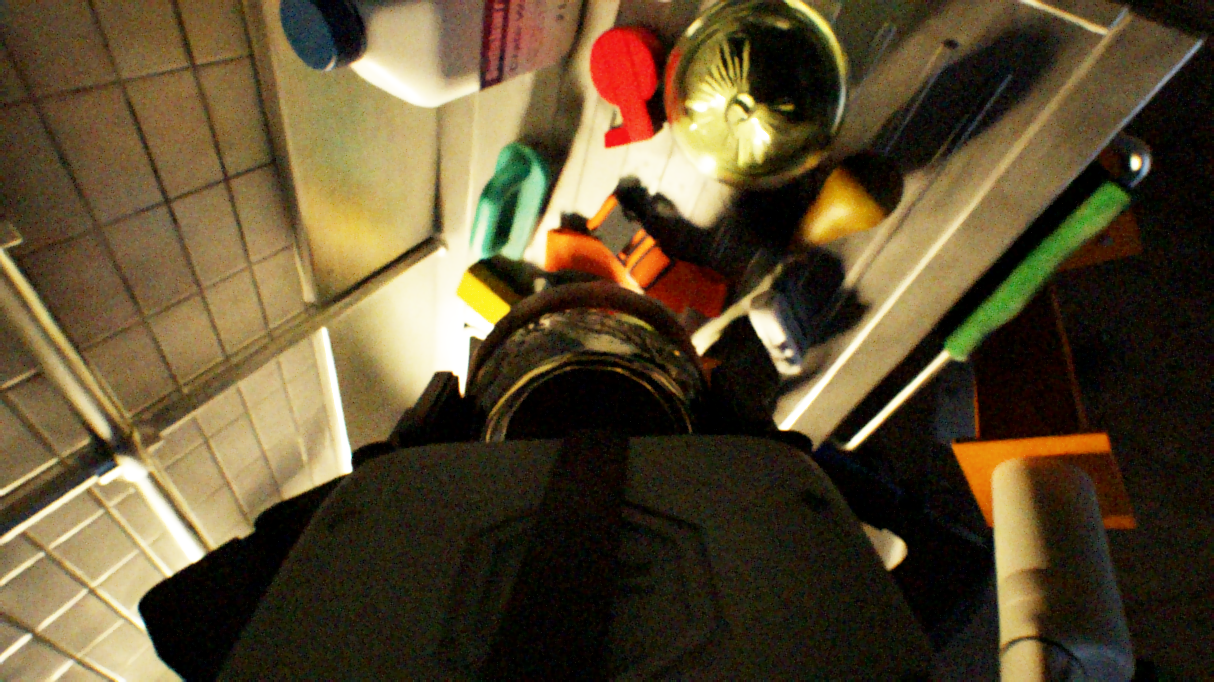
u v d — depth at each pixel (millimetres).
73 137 367
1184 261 1106
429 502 96
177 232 464
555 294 182
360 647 70
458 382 175
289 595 79
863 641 72
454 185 709
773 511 95
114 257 429
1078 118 392
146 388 513
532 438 224
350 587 79
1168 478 1365
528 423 226
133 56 375
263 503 772
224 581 106
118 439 466
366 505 96
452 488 99
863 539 91
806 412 658
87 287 422
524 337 159
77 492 503
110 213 411
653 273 613
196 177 455
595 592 71
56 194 375
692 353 182
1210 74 944
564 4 474
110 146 389
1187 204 1054
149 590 104
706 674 66
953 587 106
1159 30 350
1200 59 939
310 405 754
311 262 592
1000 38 390
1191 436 1286
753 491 100
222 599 102
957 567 111
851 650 71
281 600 78
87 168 383
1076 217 455
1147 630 1650
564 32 498
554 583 72
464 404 177
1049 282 853
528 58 466
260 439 696
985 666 1340
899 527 122
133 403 509
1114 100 378
